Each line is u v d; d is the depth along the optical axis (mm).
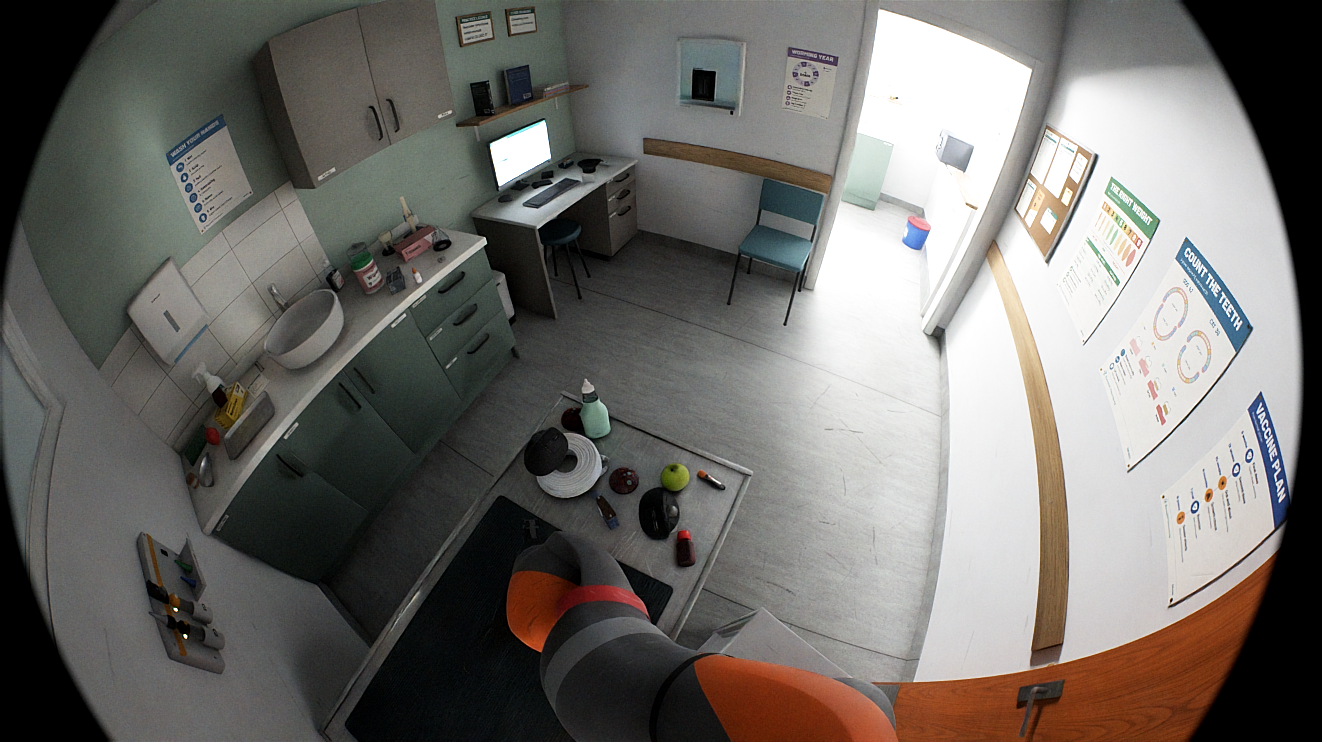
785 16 1545
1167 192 339
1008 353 1445
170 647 225
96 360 418
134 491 435
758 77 1913
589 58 2240
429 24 1106
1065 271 1017
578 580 441
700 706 190
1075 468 762
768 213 2590
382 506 1738
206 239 857
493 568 824
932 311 2424
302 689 578
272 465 1046
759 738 150
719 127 2284
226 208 897
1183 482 274
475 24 1531
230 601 612
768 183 2322
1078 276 918
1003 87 1597
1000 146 1746
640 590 800
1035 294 1265
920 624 1300
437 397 1853
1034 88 1032
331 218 1427
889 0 1178
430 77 1282
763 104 2033
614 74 2277
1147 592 275
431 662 660
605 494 960
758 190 2498
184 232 741
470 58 1664
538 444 926
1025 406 1189
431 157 1808
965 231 2028
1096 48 457
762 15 1596
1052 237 1117
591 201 2704
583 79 2391
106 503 265
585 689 245
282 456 1087
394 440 1655
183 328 803
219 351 1064
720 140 2351
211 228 863
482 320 1976
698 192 2731
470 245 1701
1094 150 722
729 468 1000
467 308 1844
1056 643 503
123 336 552
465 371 1989
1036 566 777
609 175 2510
